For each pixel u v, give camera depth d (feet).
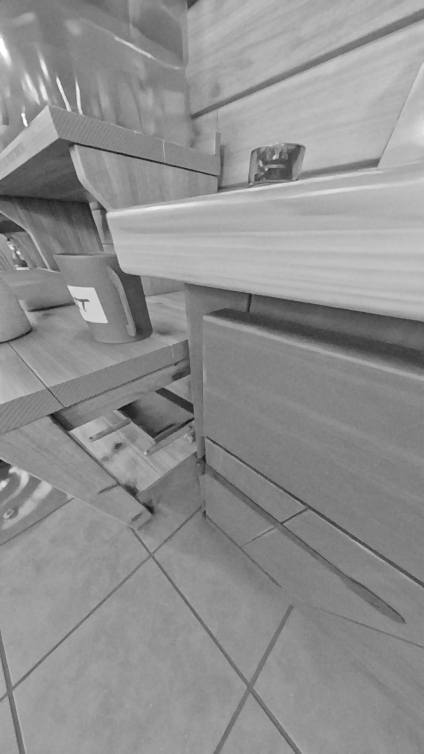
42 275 1.978
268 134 1.172
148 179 1.139
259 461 0.507
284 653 1.417
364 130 0.957
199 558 1.839
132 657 1.406
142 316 0.816
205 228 0.216
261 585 1.695
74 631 1.500
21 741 1.174
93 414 0.907
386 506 0.317
